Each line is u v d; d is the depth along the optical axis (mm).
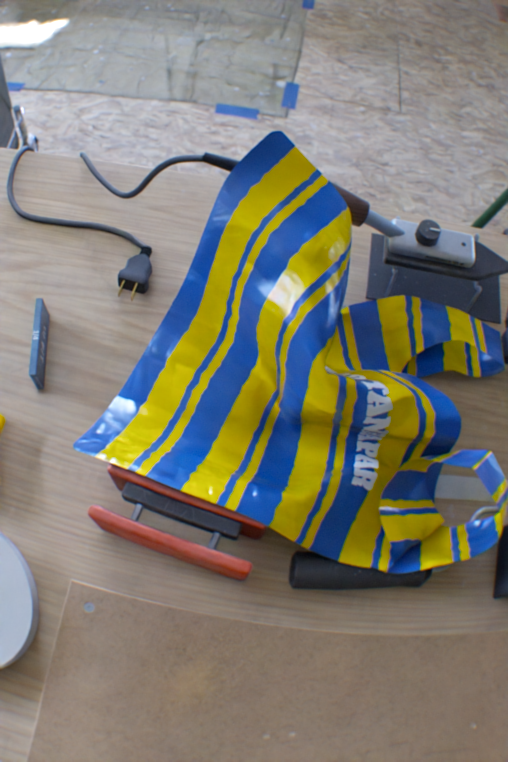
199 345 538
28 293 590
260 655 406
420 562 417
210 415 505
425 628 413
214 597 439
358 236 625
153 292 590
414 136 1919
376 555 430
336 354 546
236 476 452
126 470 438
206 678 395
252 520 418
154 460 451
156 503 427
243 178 515
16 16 2338
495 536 400
